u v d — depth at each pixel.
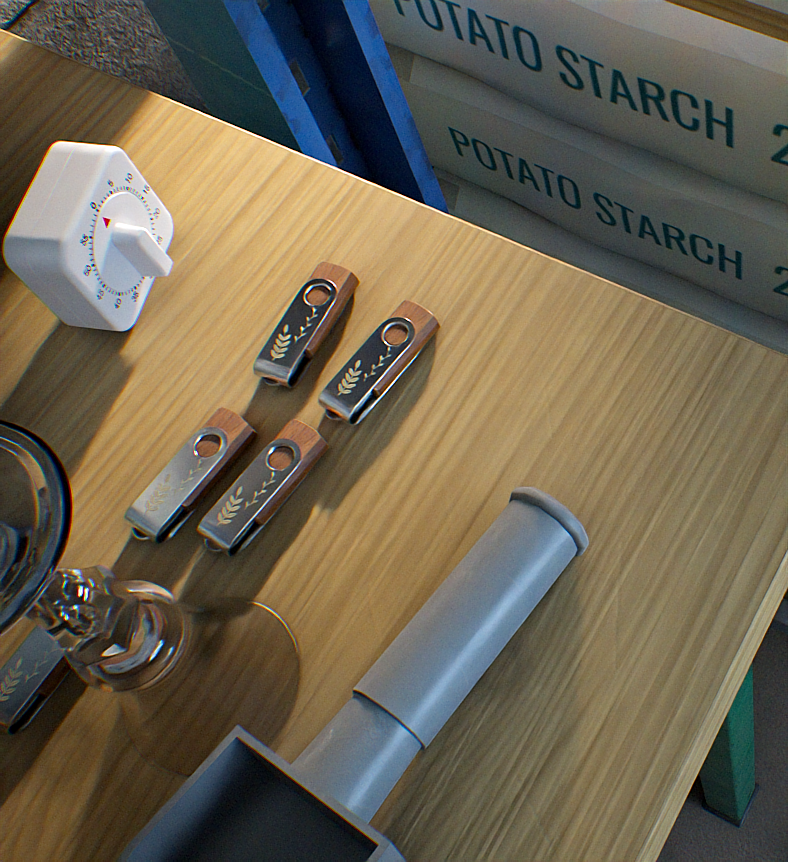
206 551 0.452
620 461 0.460
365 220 0.522
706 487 0.453
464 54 0.827
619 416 0.470
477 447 0.466
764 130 0.729
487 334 0.491
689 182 0.851
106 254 0.475
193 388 0.486
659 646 0.425
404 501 0.457
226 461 0.461
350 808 0.368
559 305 0.496
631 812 0.399
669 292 1.005
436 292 0.502
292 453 0.459
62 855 0.402
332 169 0.536
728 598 0.432
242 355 0.492
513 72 0.812
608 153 0.871
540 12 0.746
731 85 0.710
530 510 0.421
